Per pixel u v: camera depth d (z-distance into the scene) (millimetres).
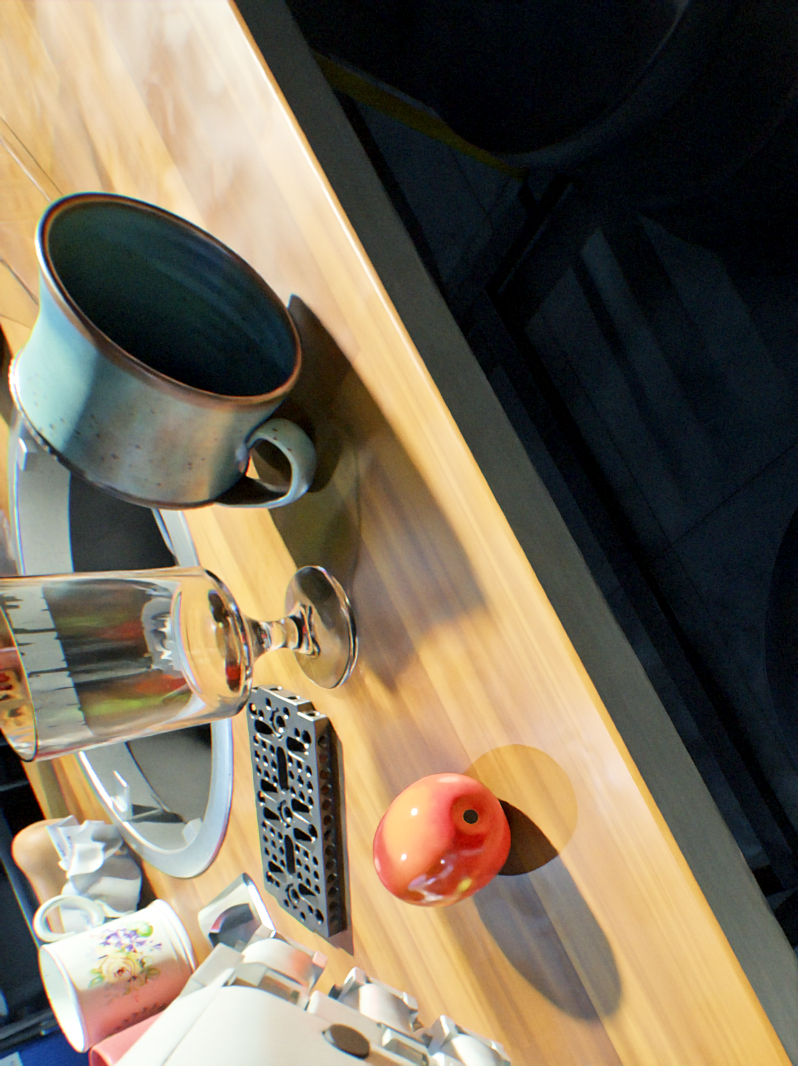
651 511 1044
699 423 965
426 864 258
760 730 1017
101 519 650
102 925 581
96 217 263
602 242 991
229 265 295
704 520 995
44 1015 1871
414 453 277
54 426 277
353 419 295
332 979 433
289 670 377
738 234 725
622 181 610
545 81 503
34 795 2540
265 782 413
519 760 280
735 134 570
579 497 1057
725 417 940
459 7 530
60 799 745
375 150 1216
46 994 2121
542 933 296
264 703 384
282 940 136
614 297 999
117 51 340
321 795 371
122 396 258
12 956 1925
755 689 1007
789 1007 244
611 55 472
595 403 1060
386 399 280
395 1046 99
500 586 264
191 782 682
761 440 917
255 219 305
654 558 1060
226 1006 77
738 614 996
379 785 348
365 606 321
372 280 269
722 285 901
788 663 494
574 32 480
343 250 275
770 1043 236
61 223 250
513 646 268
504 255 1039
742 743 1006
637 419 1023
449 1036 136
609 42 469
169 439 277
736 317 899
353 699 344
